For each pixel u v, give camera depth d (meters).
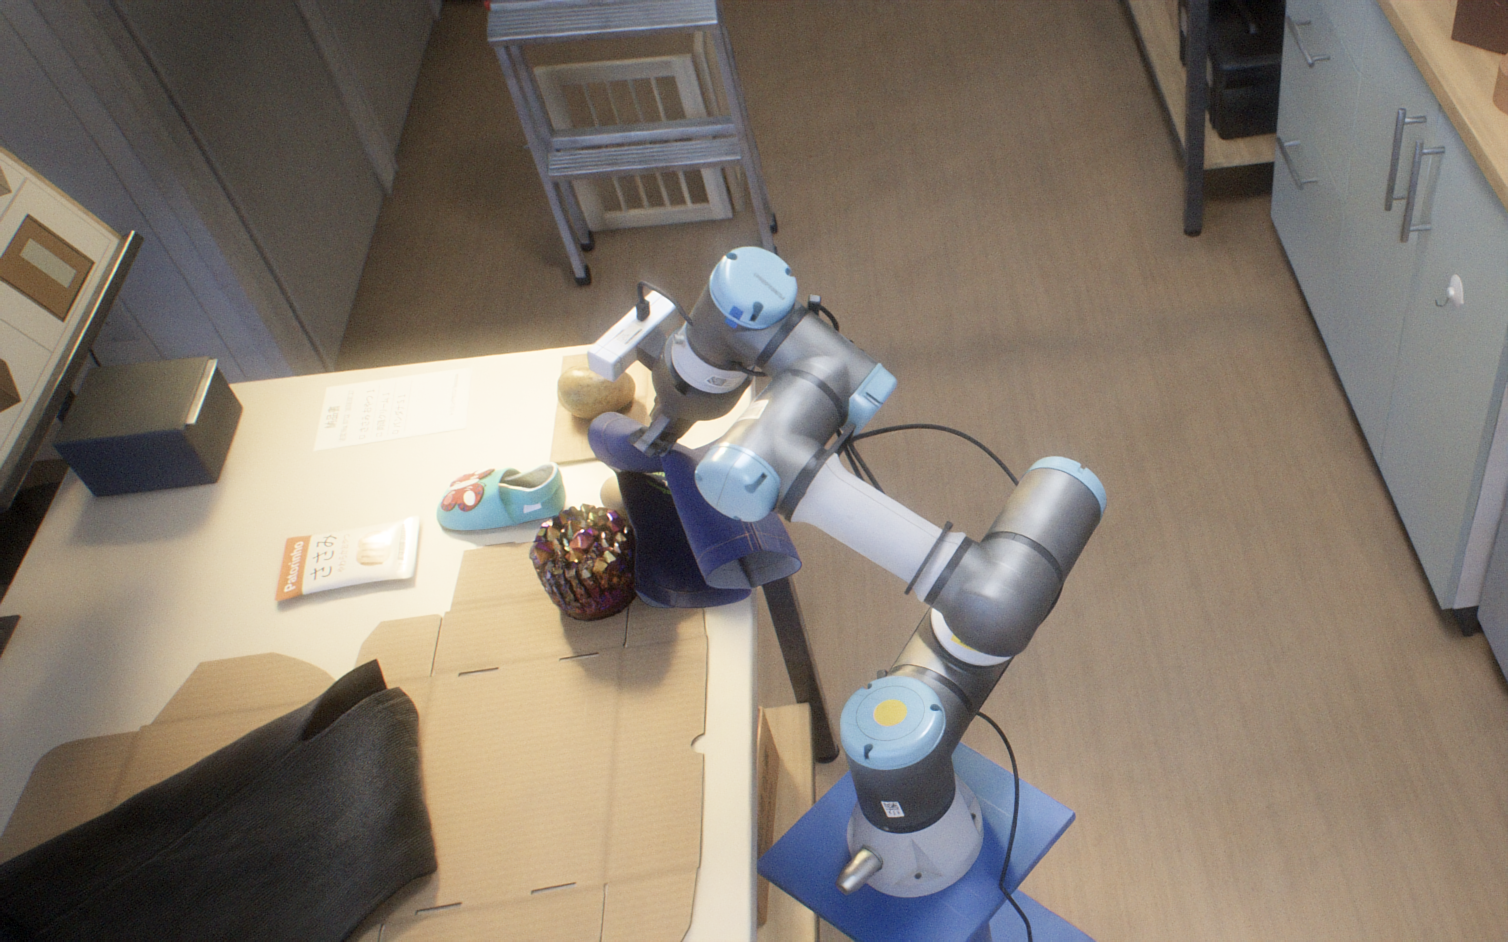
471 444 1.555
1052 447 2.721
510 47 2.767
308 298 2.783
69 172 2.321
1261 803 2.180
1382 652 2.382
